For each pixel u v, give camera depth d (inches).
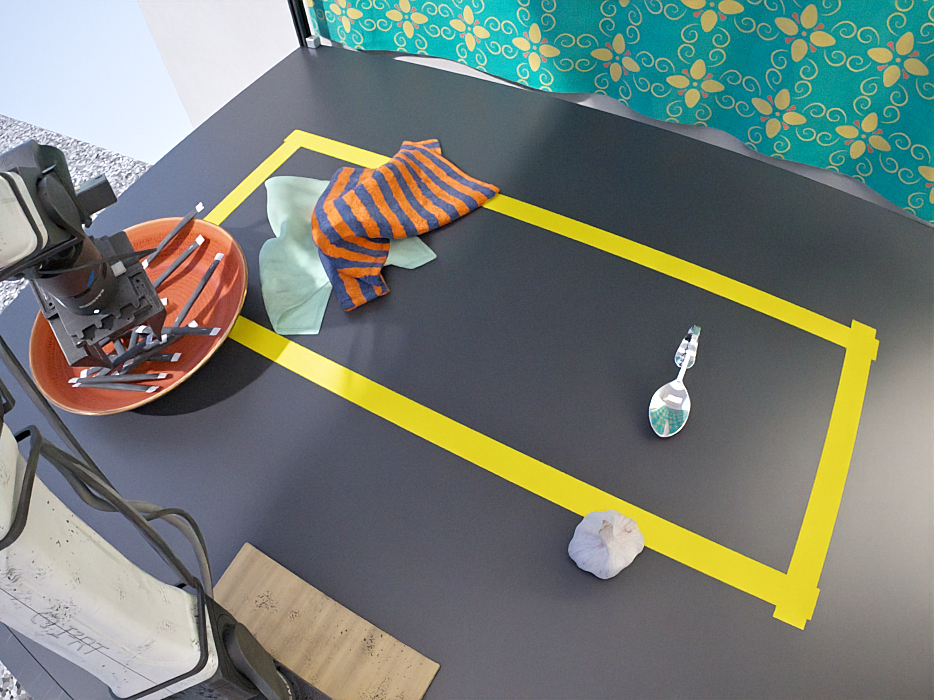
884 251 26.38
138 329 25.12
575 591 19.16
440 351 24.73
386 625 18.91
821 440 21.38
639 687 17.31
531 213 28.80
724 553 19.42
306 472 22.11
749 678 17.09
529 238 27.90
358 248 27.13
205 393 24.31
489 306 25.84
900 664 16.61
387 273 27.25
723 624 18.14
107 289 19.45
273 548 20.54
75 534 9.95
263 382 24.43
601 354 24.16
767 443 21.51
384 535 20.63
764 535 19.63
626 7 28.89
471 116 33.53
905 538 18.95
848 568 18.65
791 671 17.04
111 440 23.31
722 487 20.73
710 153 30.73
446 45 36.53
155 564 20.33
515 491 21.24
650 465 21.42
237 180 31.88
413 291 26.57
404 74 36.60
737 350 23.85
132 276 21.33
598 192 29.39
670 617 18.43
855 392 22.36
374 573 19.90
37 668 18.22
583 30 30.85
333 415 23.39
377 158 31.92
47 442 9.51
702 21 26.91
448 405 23.32
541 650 18.20
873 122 26.35
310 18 40.24
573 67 32.90
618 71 32.23
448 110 34.01
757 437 21.68
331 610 18.88
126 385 23.22
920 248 26.39
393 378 24.15
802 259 26.33
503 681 17.74
